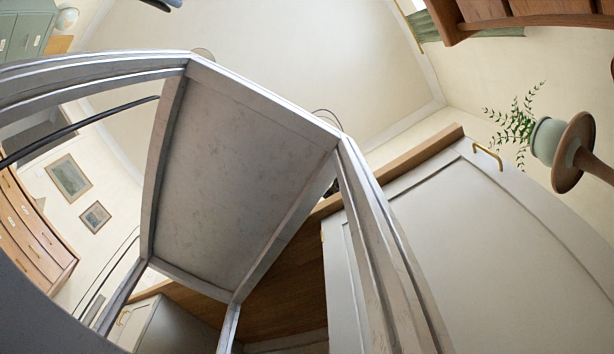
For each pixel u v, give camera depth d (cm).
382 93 198.5
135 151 227.8
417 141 178.8
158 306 81.3
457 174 43.2
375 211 21.2
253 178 50.2
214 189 51.7
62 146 151.5
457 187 40.7
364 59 184.6
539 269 18.4
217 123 44.3
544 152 48.6
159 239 61.1
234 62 186.8
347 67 188.7
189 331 86.9
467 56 117.4
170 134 44.3
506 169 33.5
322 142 42.1
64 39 117.0
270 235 58.1
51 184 129.3
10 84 6.1
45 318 6.0
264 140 46.0
